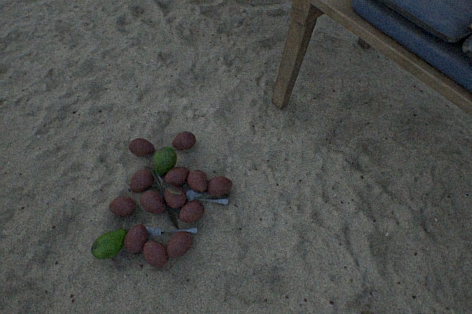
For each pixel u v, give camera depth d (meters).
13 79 0.961
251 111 0.908
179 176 0.744
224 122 0.888
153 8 1.139
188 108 0.911
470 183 0.800
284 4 1.158
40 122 0.881
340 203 0.769
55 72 0.977
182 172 0.750
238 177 0.802
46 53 1.018
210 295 0.663
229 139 0.859
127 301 0.655
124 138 0.858
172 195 0.707
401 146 0.854
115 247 0.662
